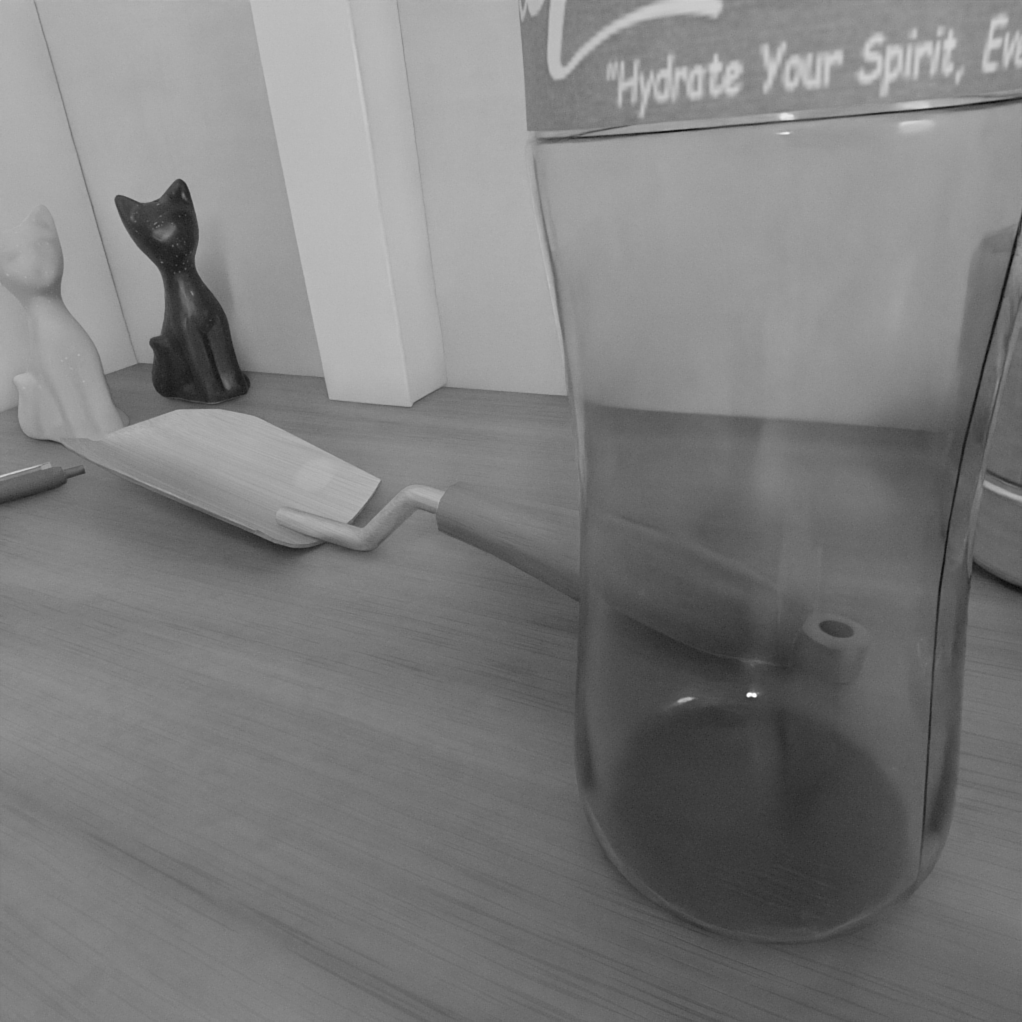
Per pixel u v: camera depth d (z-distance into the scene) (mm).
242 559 287
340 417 417
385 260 388
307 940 149
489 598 247
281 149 391
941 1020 124
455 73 374
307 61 364
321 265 408
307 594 261
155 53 455
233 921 154
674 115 86
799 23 77
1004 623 210
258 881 162
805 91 80
